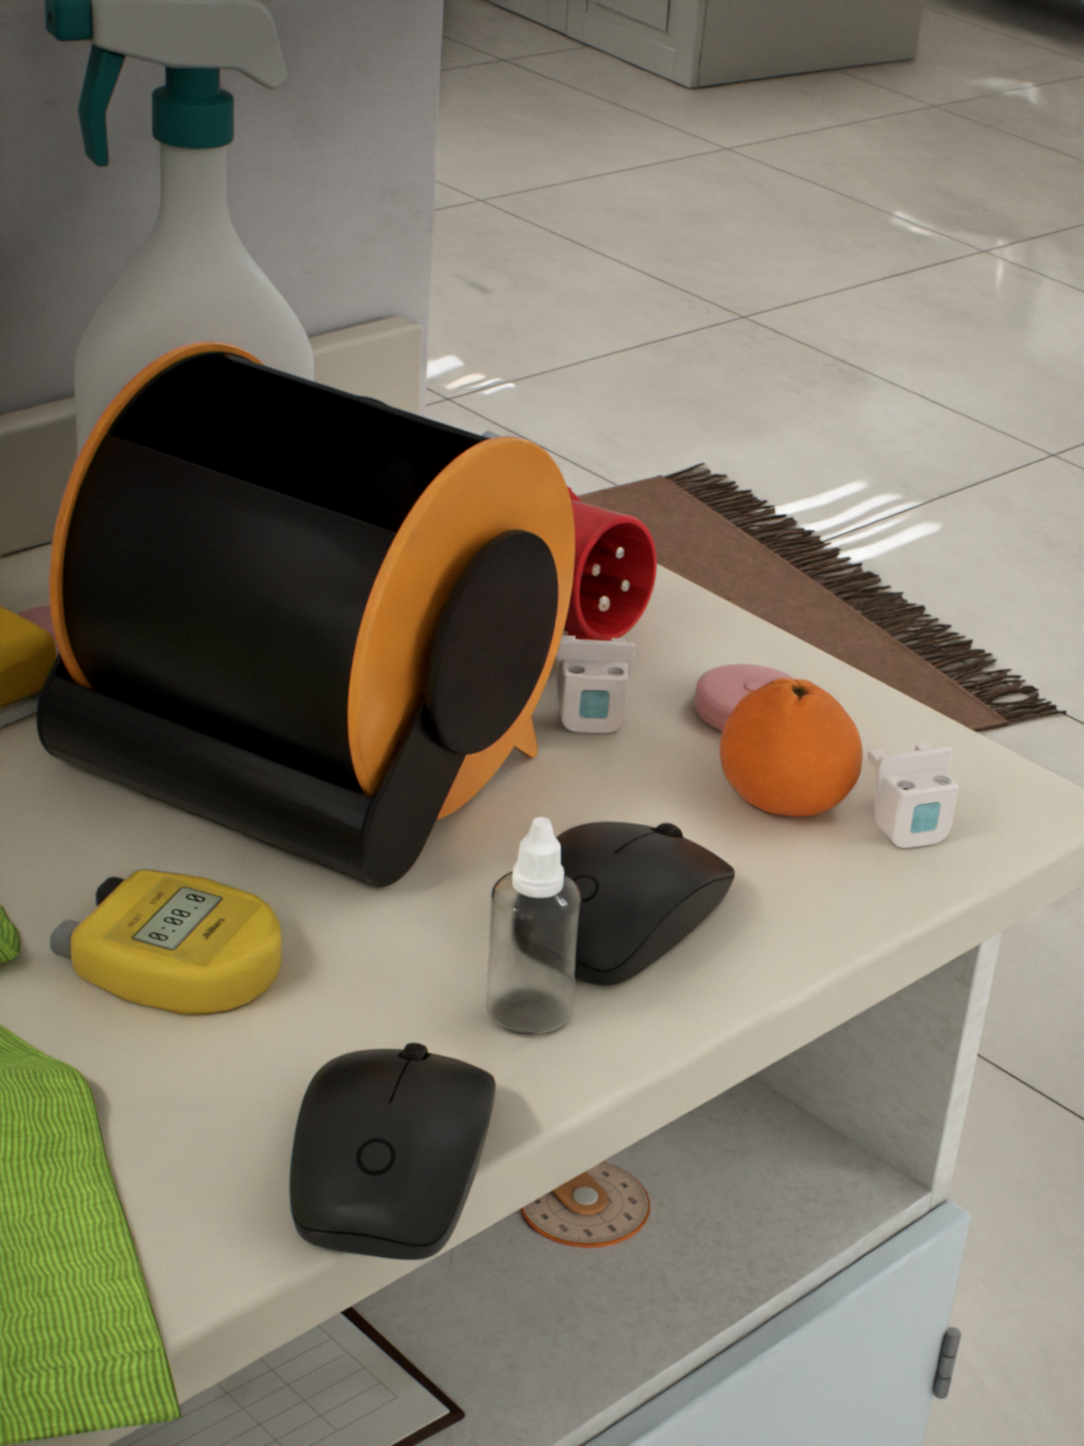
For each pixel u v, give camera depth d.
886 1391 1.235
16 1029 0.857
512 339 3.594
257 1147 0.822
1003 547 3.218
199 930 0.883
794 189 4.327
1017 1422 1.915
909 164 4.531
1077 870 1.060
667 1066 0.887
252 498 0.910
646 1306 1.116
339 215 1.221
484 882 0.968
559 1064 0.880
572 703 1.062
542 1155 0.848
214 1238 0.784
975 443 3.491
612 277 3.855
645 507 3.167
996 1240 2.089
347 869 0.941
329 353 1.229
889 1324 1.200
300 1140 0.787
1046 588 3.134
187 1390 0.758
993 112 4.885
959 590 3.098
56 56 1.059
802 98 4.798
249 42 0.991
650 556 1.124
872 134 4.658
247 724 0.940
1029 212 4.387
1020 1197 2.140
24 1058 0.835
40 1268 0.757
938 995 1.154
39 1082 0.809
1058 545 3.245
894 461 3.403
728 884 0.971
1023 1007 2.374
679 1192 1.183
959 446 3.475
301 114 1.174
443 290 3.721
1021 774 1.090
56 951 0.883
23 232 1.088
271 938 0.887
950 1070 1.167
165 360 0.950
